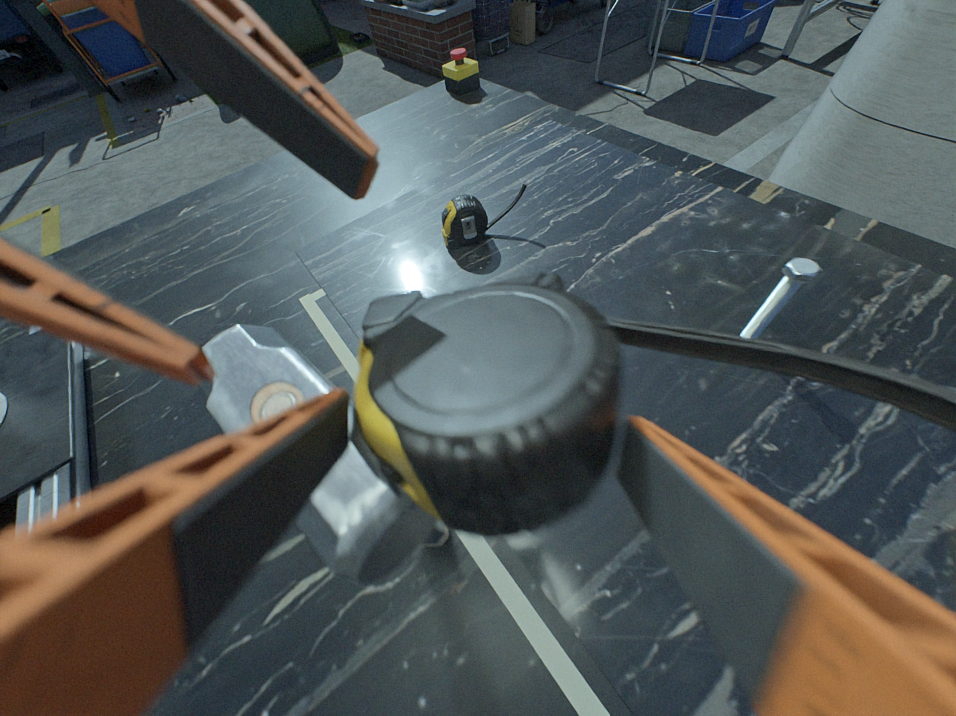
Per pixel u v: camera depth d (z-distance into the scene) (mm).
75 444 426
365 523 115
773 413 377
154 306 620
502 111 858
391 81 3304
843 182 781
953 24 570
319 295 579
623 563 321
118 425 487
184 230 748
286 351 159
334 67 3745
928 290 434
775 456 354
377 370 89
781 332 428
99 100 4214
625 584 313
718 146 2052
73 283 55
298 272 619
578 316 89
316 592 343
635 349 442
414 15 2941
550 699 281
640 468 84
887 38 647
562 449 69
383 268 591
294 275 616
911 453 339
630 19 3370
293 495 70
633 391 412
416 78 3263
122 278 680
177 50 82
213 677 317
